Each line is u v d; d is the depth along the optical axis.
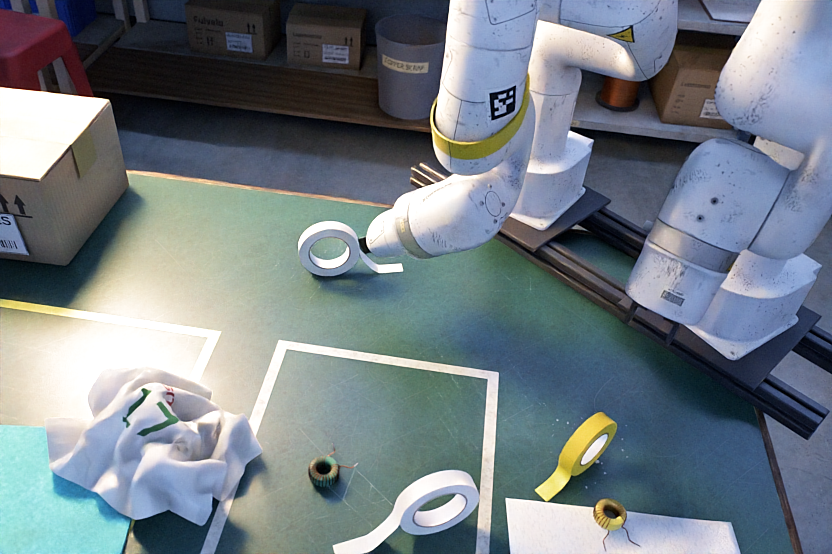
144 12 2.947
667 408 0.818
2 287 0.899
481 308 0.921
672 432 0.794
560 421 0.796
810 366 1.929
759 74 0.563
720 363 0.824
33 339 0.840
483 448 0.764
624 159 2.643
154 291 0.910
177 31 2.928
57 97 0.974
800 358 1.949
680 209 0.632
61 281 0.913
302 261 0.925
